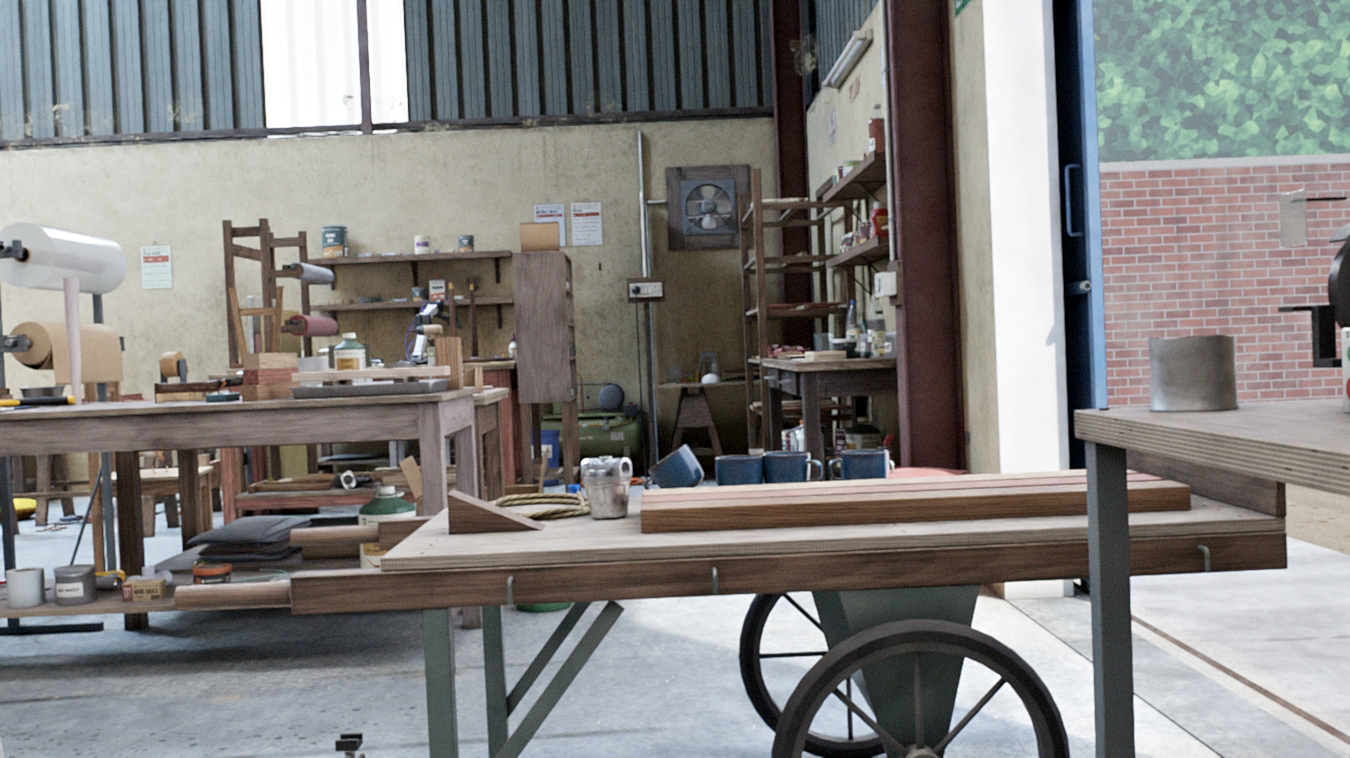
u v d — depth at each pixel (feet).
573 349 24.621
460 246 29.902
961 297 15.645
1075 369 14.777
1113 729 5.423
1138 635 12.273
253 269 30.388
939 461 16.030
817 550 6.639
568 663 6.694
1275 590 14.104
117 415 11.836
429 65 30.663
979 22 14.230
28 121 30.671
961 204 15.437
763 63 30.724
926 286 15.975
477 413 14.614
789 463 8.438
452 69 30.644
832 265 21.645
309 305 27.593
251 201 30.349
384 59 30.623
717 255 30.481
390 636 13.758
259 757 9.699
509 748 6.702
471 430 13.890
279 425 11.852
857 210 23.205
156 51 30.568
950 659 6.656
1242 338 39.207
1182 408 5.129
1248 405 5.349
